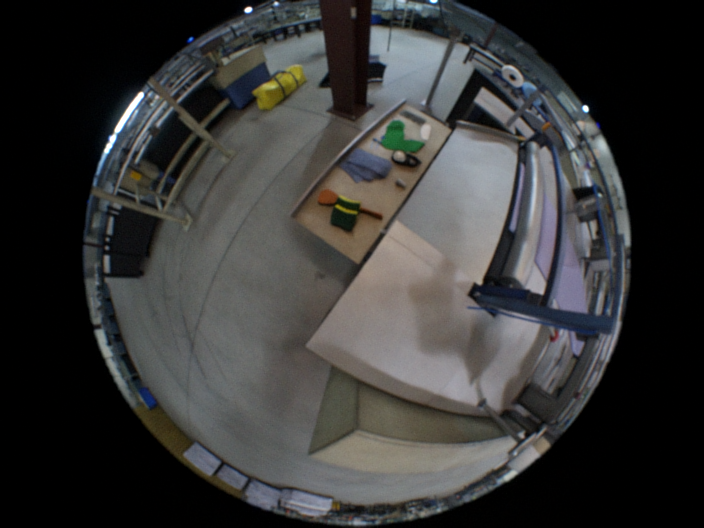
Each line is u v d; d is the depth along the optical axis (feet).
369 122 4.301
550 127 0.310
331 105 4.384
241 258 3.970
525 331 0.960
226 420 3.370
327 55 2.057
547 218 1.034
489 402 0.898
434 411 0.921
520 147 1.200
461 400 0.918
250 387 3.640
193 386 3.489
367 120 4.309
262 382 3.674
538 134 0.789
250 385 3.648
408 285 1.003
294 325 3.842
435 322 0.983
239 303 3.873
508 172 1.205
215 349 3.731
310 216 2.041
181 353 3.641
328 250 3.986
